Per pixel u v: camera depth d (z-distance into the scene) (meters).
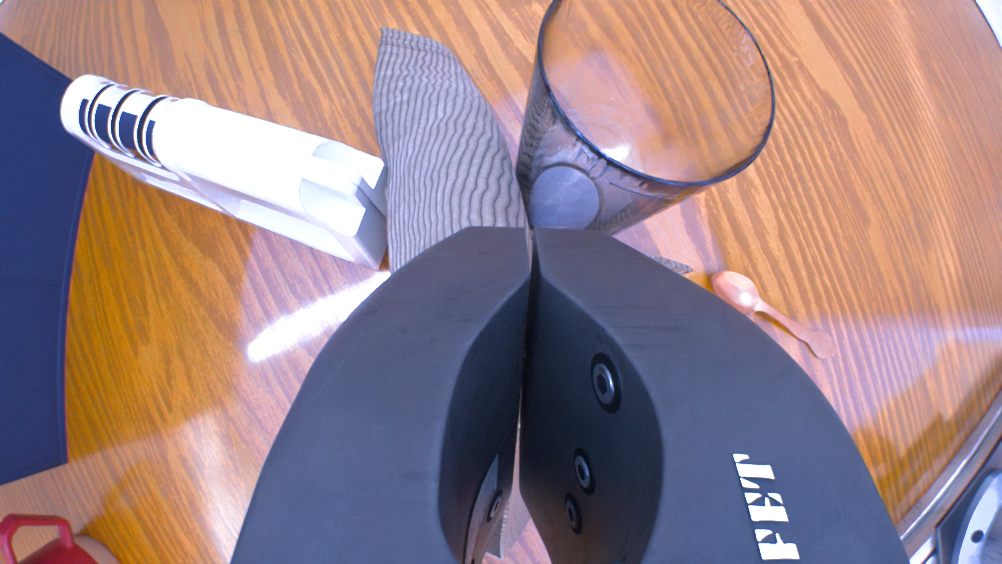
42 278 0.192
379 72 0.204
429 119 0.172
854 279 0.266
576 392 0.069
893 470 0.261
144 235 0.228
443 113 0.170
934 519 0.232
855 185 0.271
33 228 0.179
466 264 0.073
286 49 0.243
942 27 0.303
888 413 0.263
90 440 0.214
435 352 0.051
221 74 0.238
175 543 0.216
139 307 0.225
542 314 0.074
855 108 0.276
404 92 0.193
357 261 0.226
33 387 0.183
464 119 0.163
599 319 0.058
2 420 0.152
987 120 0.301
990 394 0.277
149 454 0.219
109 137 0.150
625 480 0.053
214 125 0.148
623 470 0.054
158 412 0.222
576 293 0.065
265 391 0.230
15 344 0.168
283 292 0.234
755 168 0.263
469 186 0.137
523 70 0.254
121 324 0.223
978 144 0.295
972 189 0.288
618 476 0.056
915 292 0.271
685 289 0.068
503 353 0.068
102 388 0.218
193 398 0.225
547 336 0.074
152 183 0.219
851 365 0.261
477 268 0.071
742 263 0.258
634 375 0.050
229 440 0.226
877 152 0.276
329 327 0.235
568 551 0.085
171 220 0.230
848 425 0.259
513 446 0.097
